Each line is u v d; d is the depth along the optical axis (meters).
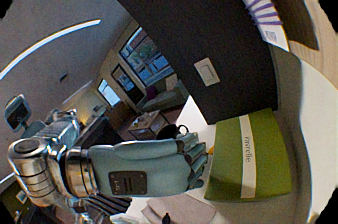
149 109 3.049
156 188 0.100
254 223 0.072
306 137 0.066
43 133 0.091
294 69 0.082
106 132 1.427
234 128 0.217
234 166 0.152
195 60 0.266
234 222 0.103
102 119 1.369
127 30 2.425
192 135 0.150
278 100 0.200
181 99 2.287
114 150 0.103
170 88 2.691
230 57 0.216
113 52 3.207
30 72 0.744
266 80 0.195
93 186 0.074
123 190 0.090
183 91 2.215
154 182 0.100
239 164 0.148
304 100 0.071
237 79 0.242
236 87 0.258
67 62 1.711
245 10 0.119
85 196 0.064
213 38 0.205
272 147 0.120
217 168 0.172
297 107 0.100
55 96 2.286
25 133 0.198
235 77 0.242
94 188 0.074
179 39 0.243
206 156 0.166
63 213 1.356
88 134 1.226
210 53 0.234
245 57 0.195
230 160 0.167
